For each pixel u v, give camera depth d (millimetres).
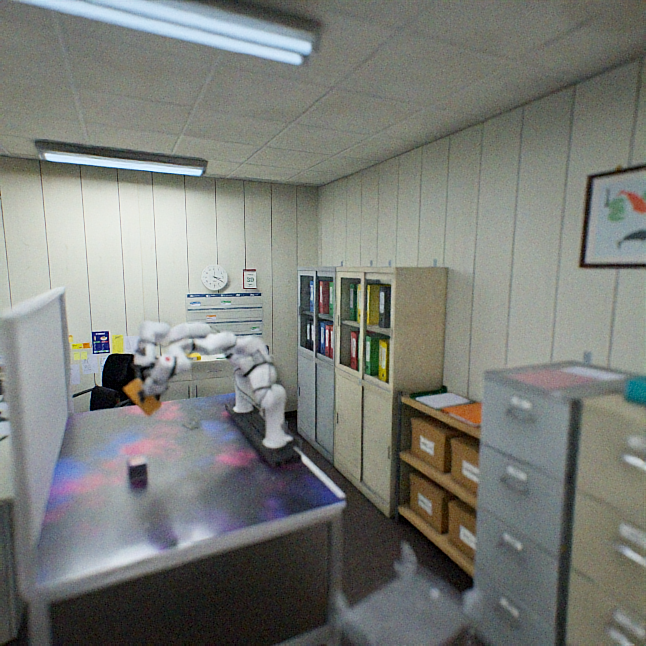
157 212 4343
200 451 2353
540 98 2388
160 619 2266
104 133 3066
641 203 1958
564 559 1726
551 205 2358
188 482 2019
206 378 4492
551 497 1737
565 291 2307
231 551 2787
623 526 1493
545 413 1739
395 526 3060
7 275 3902
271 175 4380
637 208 1973
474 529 2502
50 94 2392
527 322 2529
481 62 1970
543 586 1797
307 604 2361
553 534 1740
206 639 2146
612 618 1552
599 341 2160
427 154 3256
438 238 3188
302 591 2452
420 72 2066
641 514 1442
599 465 1556
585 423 1592
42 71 2114
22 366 1512
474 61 1960
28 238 3932
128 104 2509
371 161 3777
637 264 1971
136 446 2418
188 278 4545
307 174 4319
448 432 2729
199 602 2375
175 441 2486
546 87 2246
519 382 1843
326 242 4903
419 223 3379
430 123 2785
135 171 4219
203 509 1797
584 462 1605
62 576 1423
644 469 1425
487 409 2013
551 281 2378
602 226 2113
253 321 4876
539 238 2432
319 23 1660
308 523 1800
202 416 2897
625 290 2041
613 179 2059
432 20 1640
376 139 3130
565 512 1781
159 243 4385
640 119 1957
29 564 1360
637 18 1648
